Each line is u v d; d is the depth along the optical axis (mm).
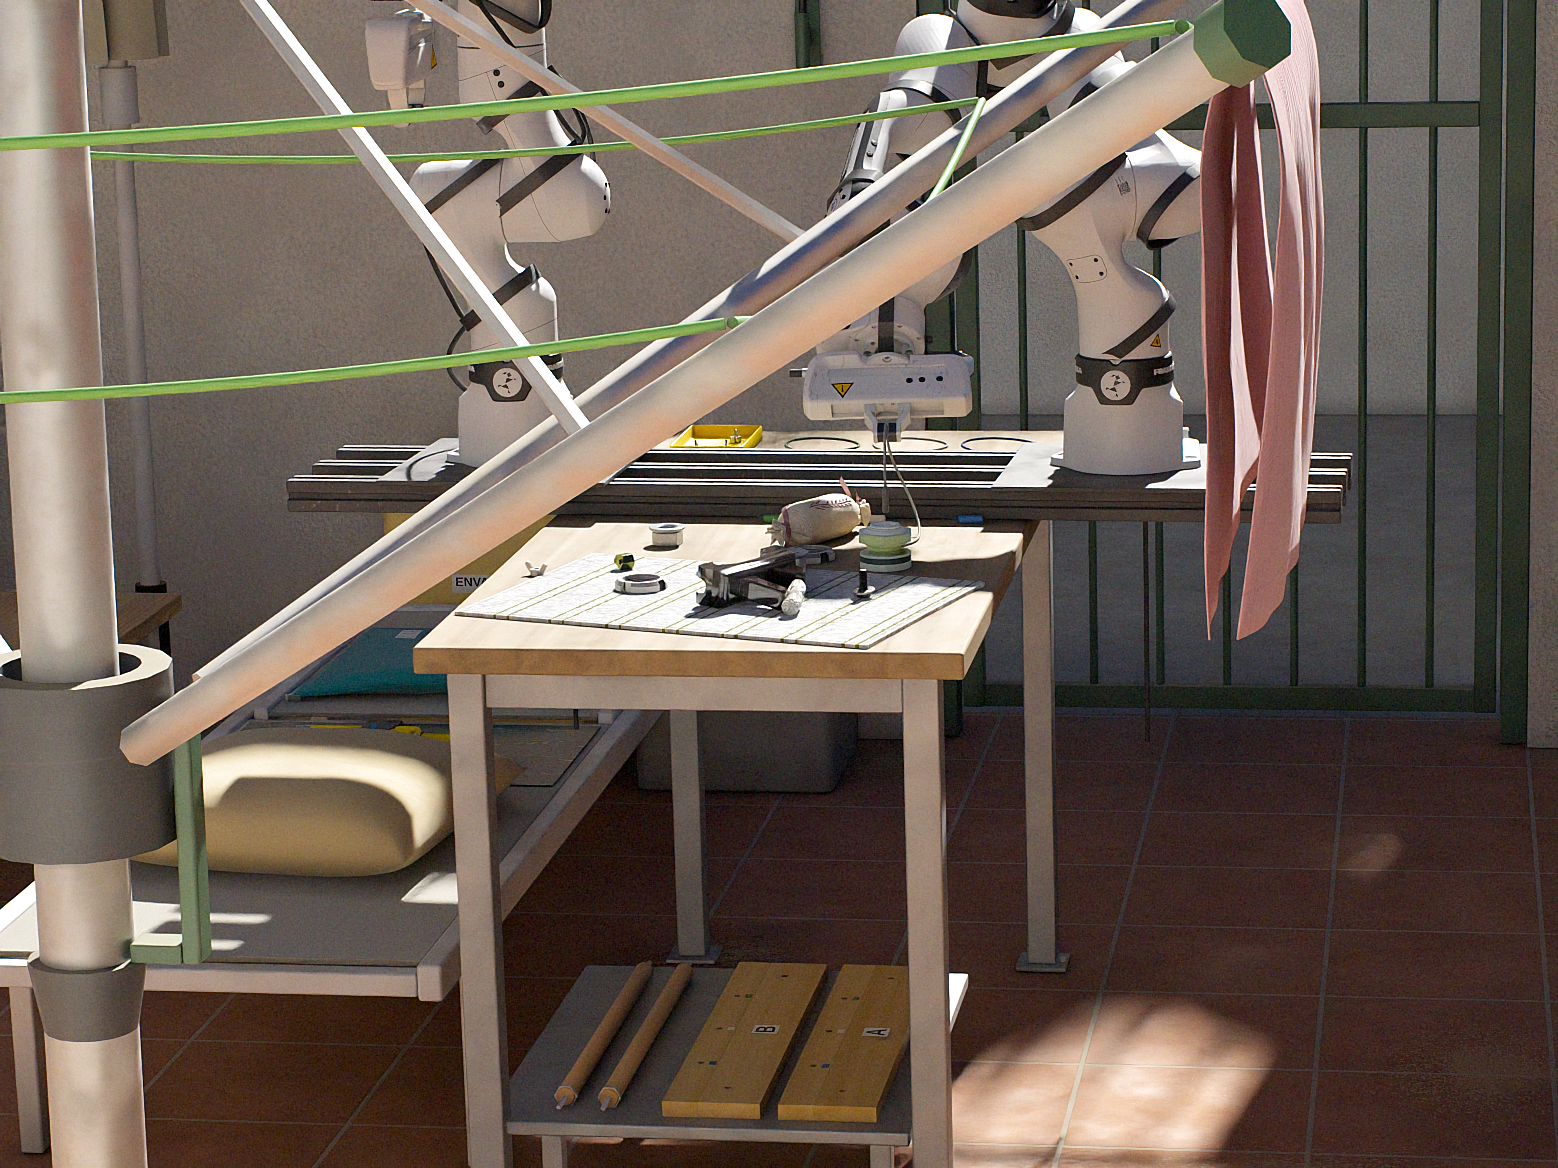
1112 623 7570
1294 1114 4913
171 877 4946
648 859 6089
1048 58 1800
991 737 6751
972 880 5931
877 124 4789
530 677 4259
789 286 1728
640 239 6632
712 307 1711
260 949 4644
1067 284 9740
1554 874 5876
